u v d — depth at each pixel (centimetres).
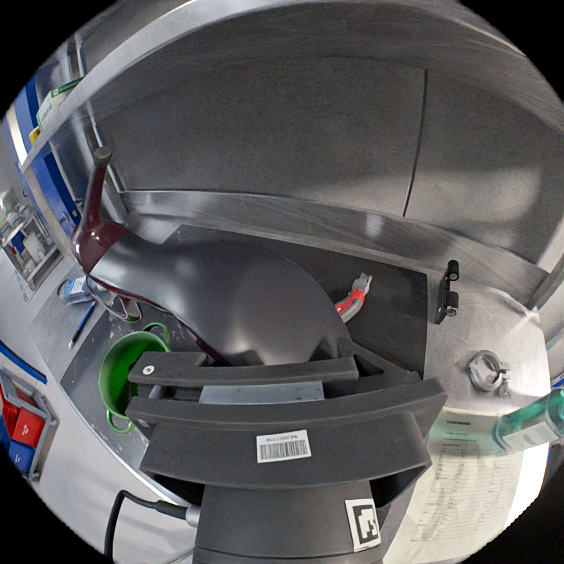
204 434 5.6
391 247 44.5
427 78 20.3
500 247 33.4
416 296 39.8
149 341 31.7
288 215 48.8
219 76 30.3
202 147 44.1
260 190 48.3
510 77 5.3
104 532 41.3
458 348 31.9
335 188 41.7
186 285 9.8
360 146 33.7
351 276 44.1
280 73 27.8
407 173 33.7
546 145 14.9
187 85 32.7
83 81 8.4
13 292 192.3
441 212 35.7
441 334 34.1
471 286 40.0
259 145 40.1
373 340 35.0
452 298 31.4
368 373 10.9
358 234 45.6
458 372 29.2
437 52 8.1
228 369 7.7
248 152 42.1
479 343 31.6
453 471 19.0
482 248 34.6
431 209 36.3
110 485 69.1
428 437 23.7
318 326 13.5
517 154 20.2
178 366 7.9
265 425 5.6
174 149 46.5
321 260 47.5
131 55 7.0
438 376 29.5
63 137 23.9
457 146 25.9
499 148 21.8
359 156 35.2
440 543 10.8
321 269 45.8
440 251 39.9
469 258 37.6
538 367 24.7
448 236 36.9
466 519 12.3
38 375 100.0
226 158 44.7
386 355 33.1
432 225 37.9
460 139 24.8
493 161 24.0
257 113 35.0
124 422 26.9
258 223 53.7
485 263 36.3
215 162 46.3
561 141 11.8
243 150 42.0
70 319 41.2
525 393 22.7
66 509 40.1
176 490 5.4
